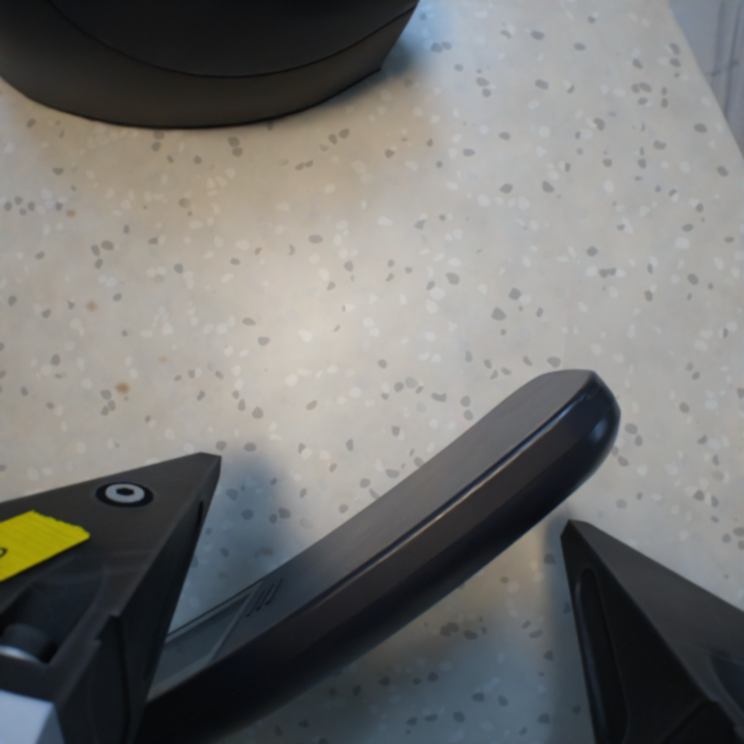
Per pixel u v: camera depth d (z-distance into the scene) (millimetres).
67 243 143
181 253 142
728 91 1056
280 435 140
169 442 141
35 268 143
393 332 140
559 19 143
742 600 136
